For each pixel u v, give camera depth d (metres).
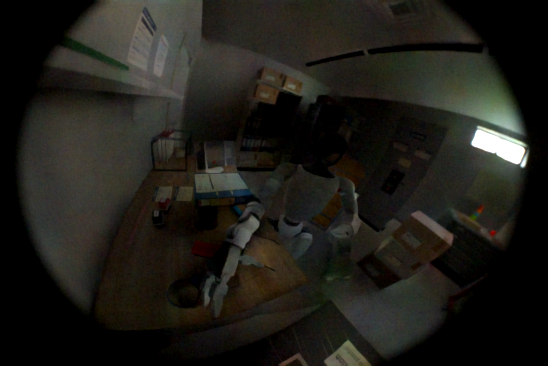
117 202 0.369
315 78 2.609
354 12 0.557
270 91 2.147
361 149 2.907
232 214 0.631
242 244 0.270
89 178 0.223
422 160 1.163
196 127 2.211
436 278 0.659
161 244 0.354
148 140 0.726
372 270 0.878
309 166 0.540
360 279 0.861
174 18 0.418
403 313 0.410
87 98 0.171
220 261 0.214
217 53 1.669
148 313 0.129
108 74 0.081
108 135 0.310
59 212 0.101
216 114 2.258
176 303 0.174
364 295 0.684
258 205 0.407
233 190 0.723
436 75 0.768
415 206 1.760
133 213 0.418
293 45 1.451
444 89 0.875
